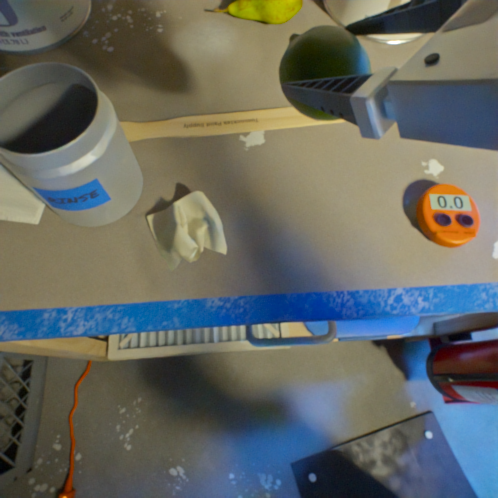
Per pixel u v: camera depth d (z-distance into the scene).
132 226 0.383
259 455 1.085
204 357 1.185
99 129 0.286
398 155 0.422
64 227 0.381
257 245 0.377
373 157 0.421
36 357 1.102
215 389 1.150
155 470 1.066
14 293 0.354
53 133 0.369
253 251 0.375
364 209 0.395
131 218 0.386
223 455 1.084
